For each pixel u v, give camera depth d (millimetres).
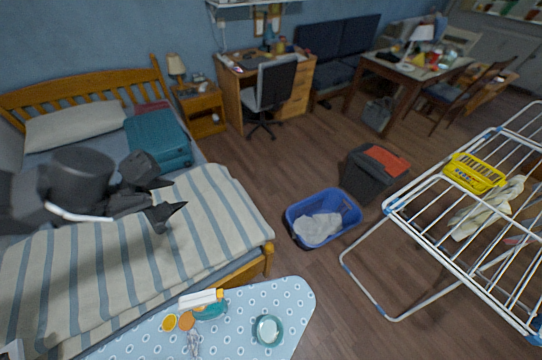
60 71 1597
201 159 1546
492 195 937
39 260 943
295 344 522
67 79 1613
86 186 247
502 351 1209
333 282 1420
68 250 977
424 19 3273
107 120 1609
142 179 306
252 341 522
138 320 894
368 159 1532
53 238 1012
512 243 896
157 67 1883
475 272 1014
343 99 3067
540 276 1496
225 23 1991
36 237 1010
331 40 2685
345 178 1842
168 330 518
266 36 1911
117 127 1667
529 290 1431
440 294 1149
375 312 1313
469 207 1033
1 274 900
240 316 555
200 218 1112
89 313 814
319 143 2384
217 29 1989
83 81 1674
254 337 527
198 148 1640
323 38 2598
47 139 1455
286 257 1519
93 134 1602
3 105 1520
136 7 1583
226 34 2064
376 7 2882
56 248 981
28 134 1462
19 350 486
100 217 300
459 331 1264
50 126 1484
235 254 1006
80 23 1483
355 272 1468
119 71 1757
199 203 1173
